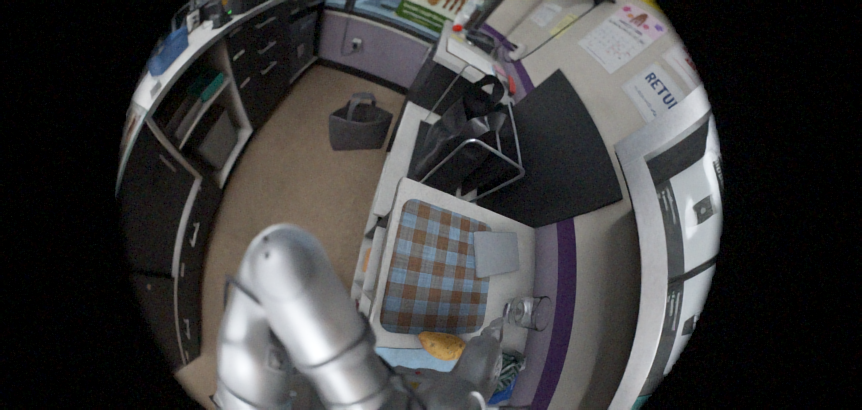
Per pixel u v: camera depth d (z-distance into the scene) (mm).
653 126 77
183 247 362
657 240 67
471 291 354
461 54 726
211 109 548
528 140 634
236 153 805
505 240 414
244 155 923
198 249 499
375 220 1109
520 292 414
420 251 337
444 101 848
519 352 324
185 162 347
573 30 414
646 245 79
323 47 1245
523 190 601
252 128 878
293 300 83
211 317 469
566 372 211
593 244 319
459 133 507
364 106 1093
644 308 55
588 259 319
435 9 964
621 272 220
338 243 1076
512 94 764
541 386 239
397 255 317
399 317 280
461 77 707
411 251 330
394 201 365
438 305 315
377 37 1178
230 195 812
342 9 925
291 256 97
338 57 1361
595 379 129
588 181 368
